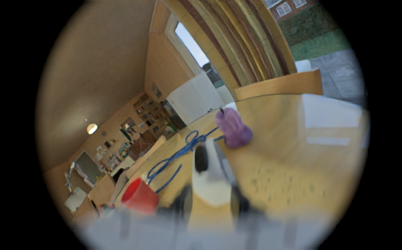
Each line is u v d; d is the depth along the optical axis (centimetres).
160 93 298.0
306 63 92.5
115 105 304.5
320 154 12.3
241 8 41.1
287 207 10.7
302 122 20.2
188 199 7.7
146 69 252.4
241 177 21.1
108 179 113.8
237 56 70.8
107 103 240.8
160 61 180.4
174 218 5.3
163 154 62.8
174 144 65.3
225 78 104.1
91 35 61.6
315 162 12.2
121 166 146.9
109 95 216.3
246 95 62.6
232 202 8.0
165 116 443.7
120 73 180.2
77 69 78.9
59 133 117.0
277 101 34.0
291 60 46.9
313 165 12.2
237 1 38.8
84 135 245.2
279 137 22.4
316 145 14.0
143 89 411.6
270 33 42.4
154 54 175.9
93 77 119.1
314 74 23.6
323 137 13.7
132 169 73.9
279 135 22.8
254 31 48.9
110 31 78.2
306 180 11.5
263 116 33.1
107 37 82.4
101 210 27.5
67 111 109.8
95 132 305.7
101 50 91.7
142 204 22.9
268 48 50.1
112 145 332.6
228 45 74.2
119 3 54.3
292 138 19.5
